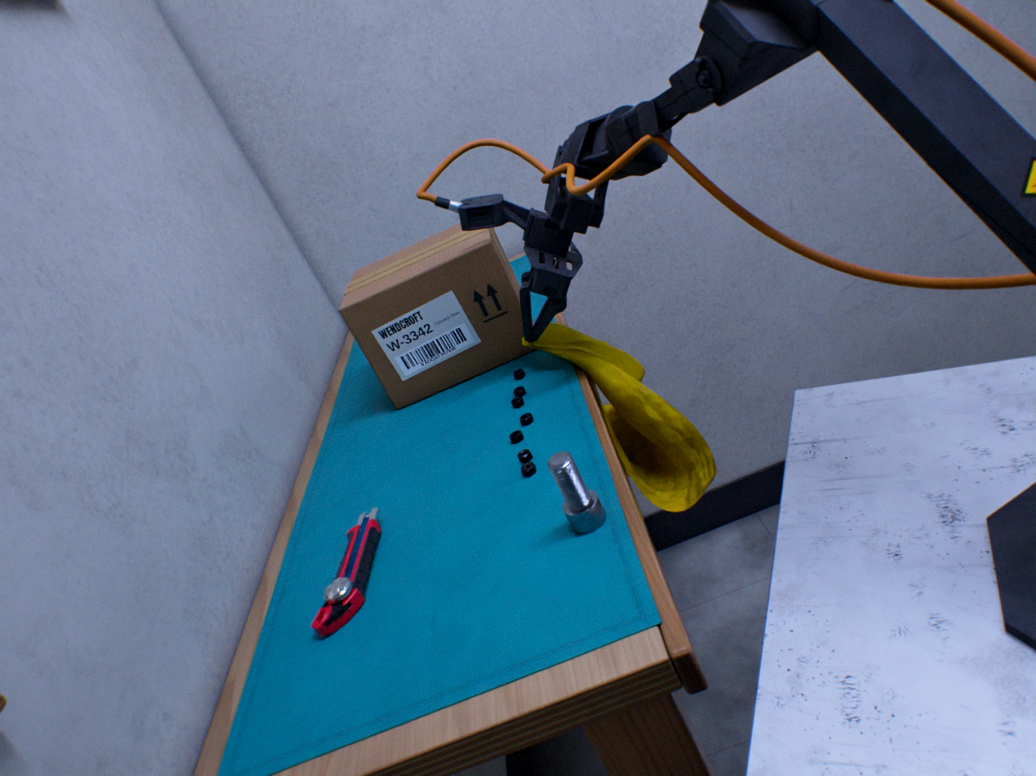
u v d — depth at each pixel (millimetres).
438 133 1233
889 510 542
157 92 992
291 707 560
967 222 1374
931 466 561
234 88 1179
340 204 1268
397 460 833
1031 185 377
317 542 752
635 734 500
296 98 1193
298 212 1268
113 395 643
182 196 934
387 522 730
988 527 484
